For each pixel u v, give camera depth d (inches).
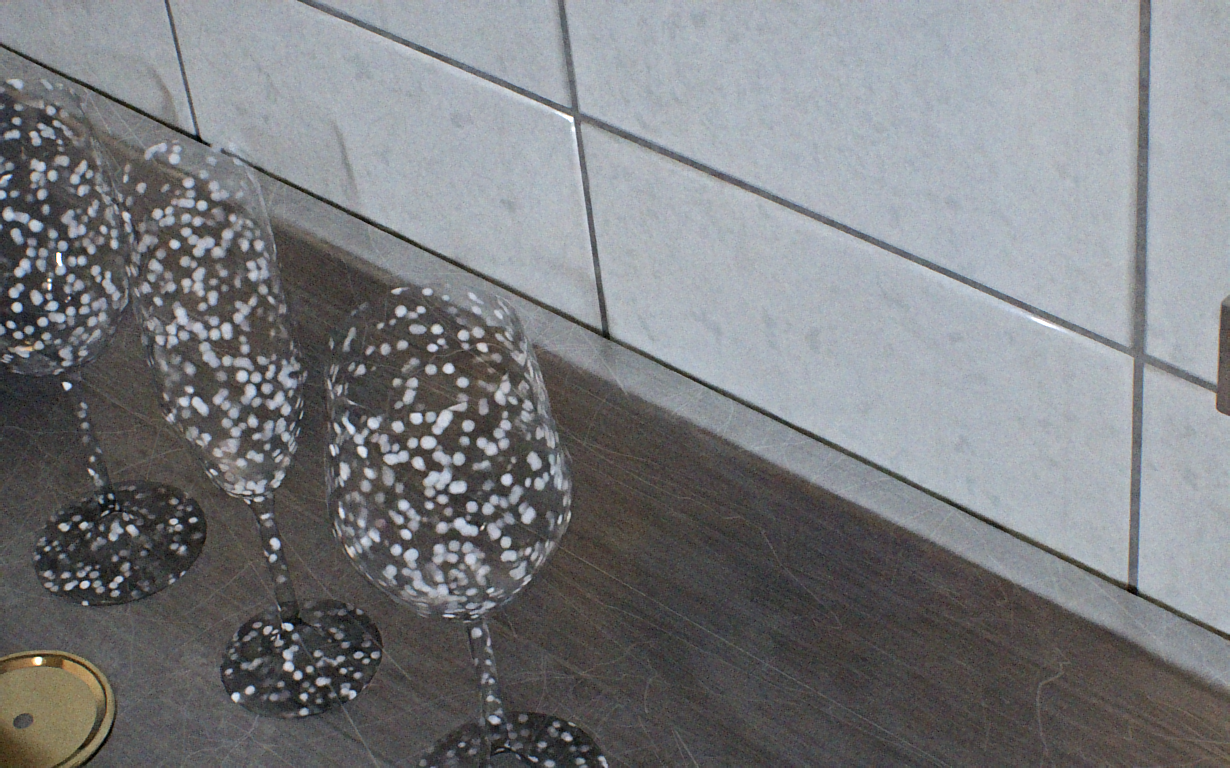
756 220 31.41
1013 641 30.97
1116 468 29.50
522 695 38.18
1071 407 29.46
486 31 32.96
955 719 32.63
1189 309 27.35
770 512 32.89
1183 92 25.79
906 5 27.73
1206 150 25.99
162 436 43.29
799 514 32.50
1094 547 30.51
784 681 34.79
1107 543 30.31
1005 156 27.97
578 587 37.04
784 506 32.62
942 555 31.06
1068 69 26.66
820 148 29.92
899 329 30.74
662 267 33.19
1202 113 25.77
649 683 37.17
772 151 30.51
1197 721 29.47
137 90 39.76
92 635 39.96
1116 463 29.46
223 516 41.69
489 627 39.28
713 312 32.99
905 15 27.82
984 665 31.62
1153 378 28.29
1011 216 28.41
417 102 34.87
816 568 32.88
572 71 32.36
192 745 38.06
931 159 28.77
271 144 37.94
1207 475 28.54
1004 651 31.20
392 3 34.00
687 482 33.77
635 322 34.24
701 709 36.61
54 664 39.52
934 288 29.92
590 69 31.97
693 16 30.15
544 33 32.19
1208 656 29.34
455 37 33.48
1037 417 29.94
